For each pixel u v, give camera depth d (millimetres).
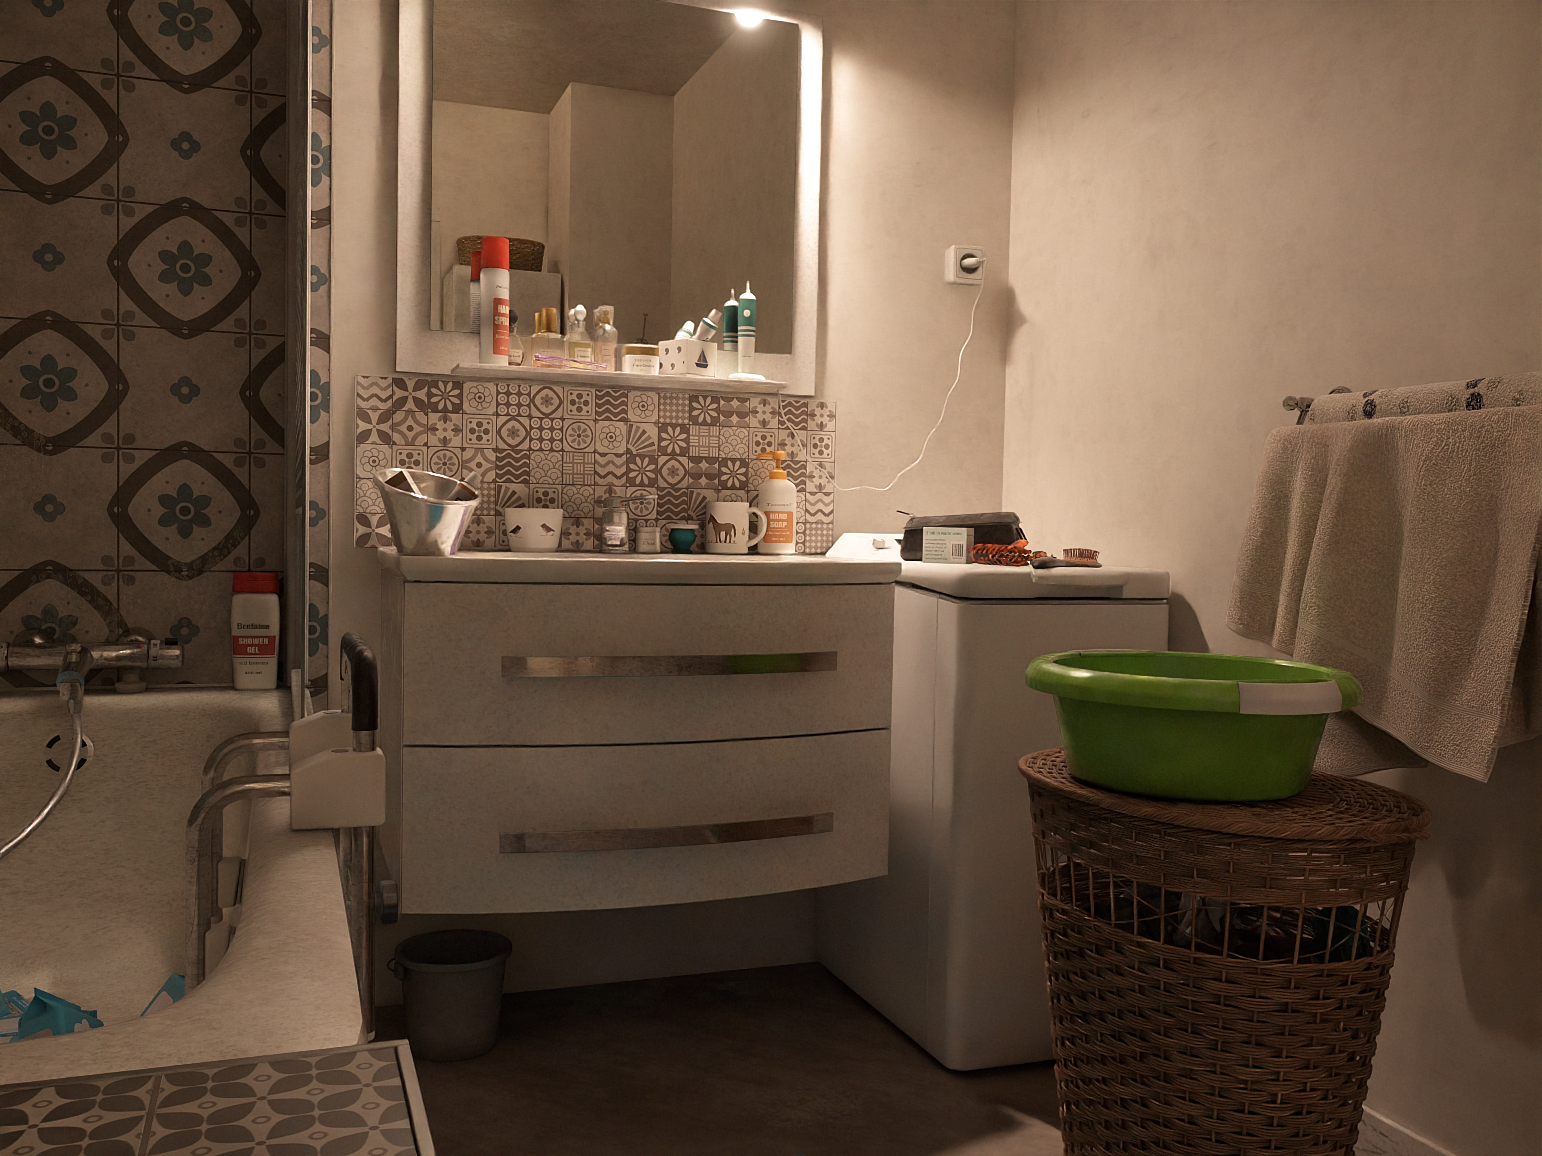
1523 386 1508
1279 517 1825
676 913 2545
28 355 2112
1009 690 2085
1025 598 2192
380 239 2298
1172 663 1759
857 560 2166
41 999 1441
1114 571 2117
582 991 2456
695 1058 2158
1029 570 2081
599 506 2447
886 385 2647
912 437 2672
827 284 2592
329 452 2277
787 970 2596
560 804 1934
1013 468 2710
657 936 2534
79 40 2116
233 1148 600
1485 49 1651
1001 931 2101
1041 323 2613
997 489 2746
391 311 2310
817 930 2605
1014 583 2068
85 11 2117
